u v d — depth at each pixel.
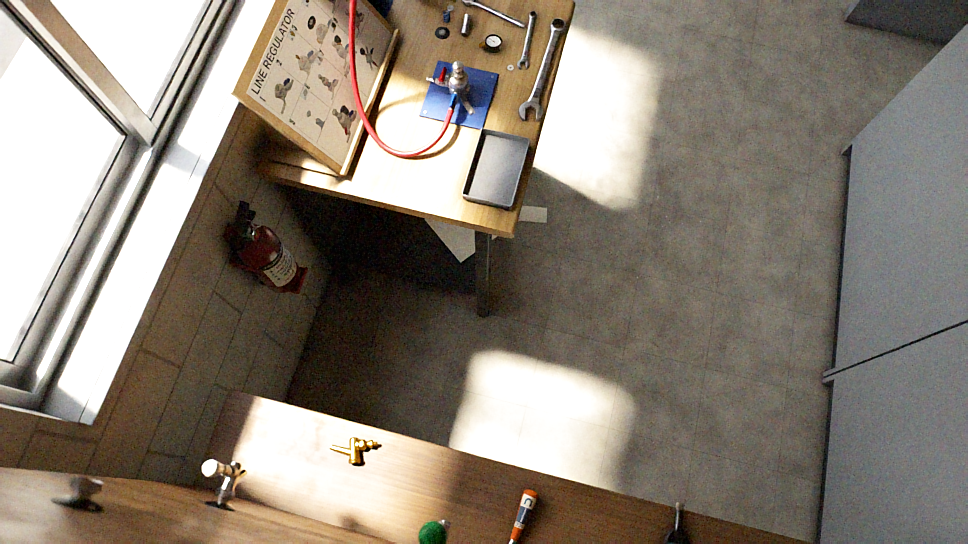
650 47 2.879
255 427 1.525
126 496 0.952
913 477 1.724
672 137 2.725
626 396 2.360
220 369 1.766
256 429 1.523
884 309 2.077
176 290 1.453
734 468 2.279
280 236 1.949
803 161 2.695
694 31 2.912
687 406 2.350
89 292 1.293
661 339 2.432
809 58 2.871
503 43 1.779
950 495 1.566
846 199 2.620
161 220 1.360
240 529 0.945
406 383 2.366
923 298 1.879
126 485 1.092
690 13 2.945
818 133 2.741
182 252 1.439
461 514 1.466
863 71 2.852
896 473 1.802
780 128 2.747
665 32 2.907
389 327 2.436
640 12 2.943
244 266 1.654
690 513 1.472
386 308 2.460
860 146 2.538
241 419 1.531
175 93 1.425
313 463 1.499
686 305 2.478
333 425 1.529
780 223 2.598
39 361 1.238
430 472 1.496
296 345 2.319
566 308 2.469
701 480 2.264
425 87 1.728
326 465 1.498
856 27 2.933
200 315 1.587
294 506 1.467
